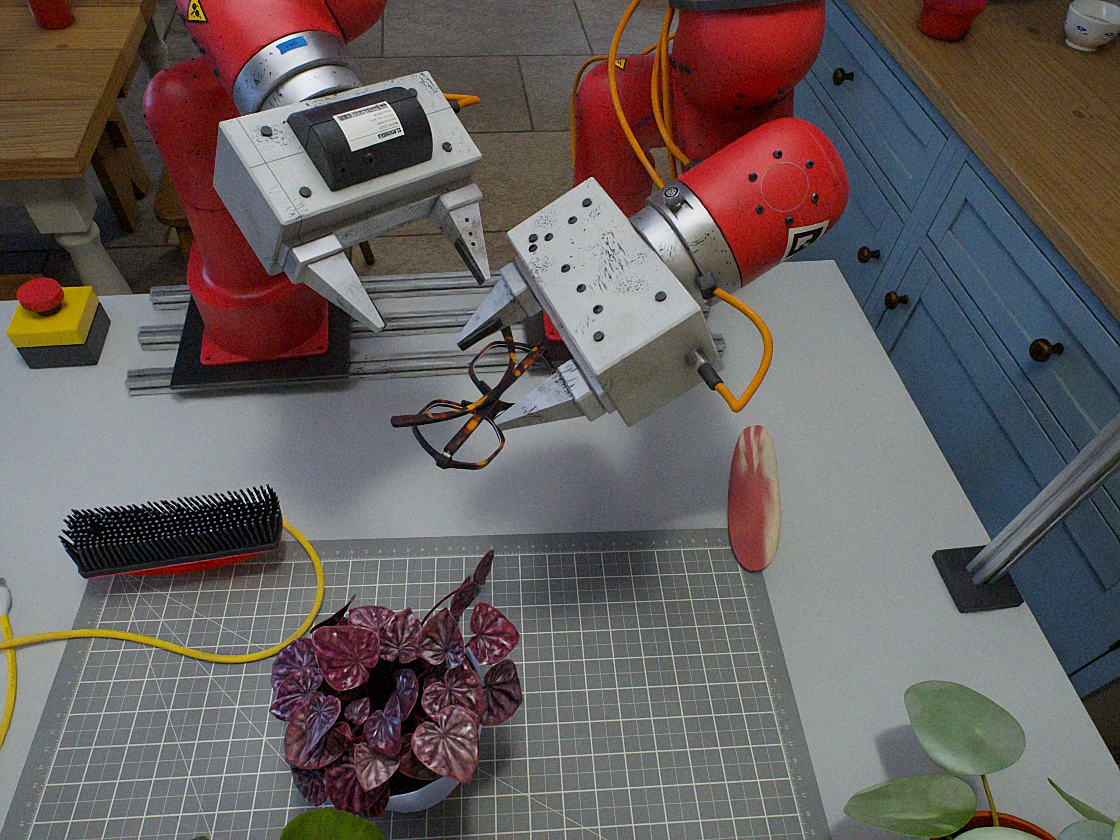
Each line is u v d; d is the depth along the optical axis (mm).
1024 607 698
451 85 2872
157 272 2138
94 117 1284
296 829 390
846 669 652
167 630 638
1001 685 650
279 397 805
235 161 415
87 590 656
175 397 797
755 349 889
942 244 1266
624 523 731
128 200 2221
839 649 663
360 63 2938
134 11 1512
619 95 659
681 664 644
